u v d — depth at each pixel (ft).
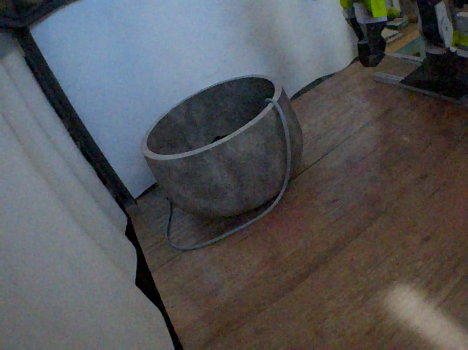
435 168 1.738
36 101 1.986
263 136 1.824
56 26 2.130
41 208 1.093
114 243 2.016
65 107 2.273
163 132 2.484
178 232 2.279
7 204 0.873
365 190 1.873
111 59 2.439
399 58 3.031
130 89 2.582
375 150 2.111
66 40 2.205
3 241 0.758
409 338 1.081
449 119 2.002
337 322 1.304
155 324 1.506
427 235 1.431
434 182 1.663
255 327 1.457
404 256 1.409
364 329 1.217
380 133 2.228
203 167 1.812
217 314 1.603
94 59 2.373
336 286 1.459
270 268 1.720
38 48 2.065
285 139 1.930
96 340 0.933
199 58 2.753
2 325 0.509
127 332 1.181
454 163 1.689
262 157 1.848
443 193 1.572
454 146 1.790
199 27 2.657
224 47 2.783
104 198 2.441
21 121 1.511
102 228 1.957
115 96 2.556
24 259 0.817
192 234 2.203
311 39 3.165
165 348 1.417
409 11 7.658
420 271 1.302
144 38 2.446
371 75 2.969
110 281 1.331
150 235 2.376
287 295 1.537
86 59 2.337
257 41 2.853
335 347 1.209
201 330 1.554
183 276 1.919
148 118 2.717
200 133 2.742
